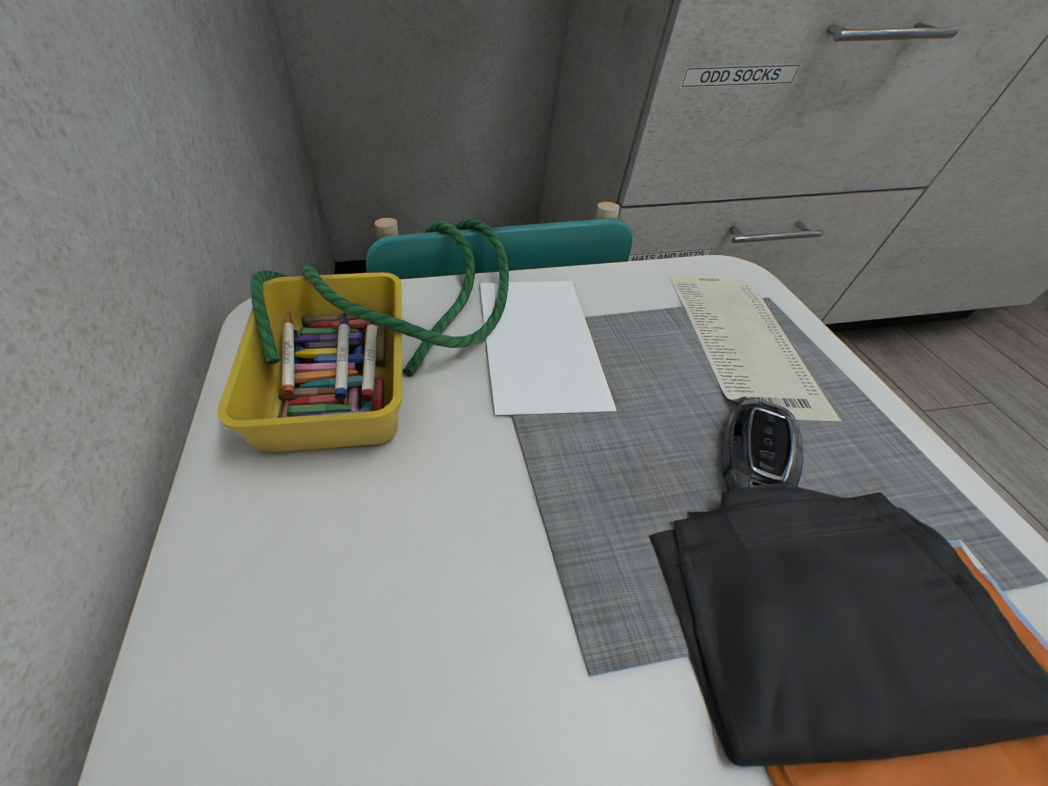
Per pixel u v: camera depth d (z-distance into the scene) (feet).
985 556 0.884
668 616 0.806
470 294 1.431
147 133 1.131
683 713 0.718
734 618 0.768
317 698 0.726
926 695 0.661
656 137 2.180
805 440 1.062
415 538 0.902
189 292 1.261
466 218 3.829
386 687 0.736
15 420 0.679
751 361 1.232
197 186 1.382
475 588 0.840
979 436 3.180
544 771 0.669
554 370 1.199
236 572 0.855
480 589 0.839
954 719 0.639
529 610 0.816
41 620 0.687
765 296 1.440
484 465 1.016
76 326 0.823
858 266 3.034
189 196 1.322
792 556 0.814
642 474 0.997
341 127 3.170
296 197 2.708
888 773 0.630
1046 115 2.402
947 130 2.382
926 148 2.443
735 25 1.879
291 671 0.750
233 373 0.995
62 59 0.859
